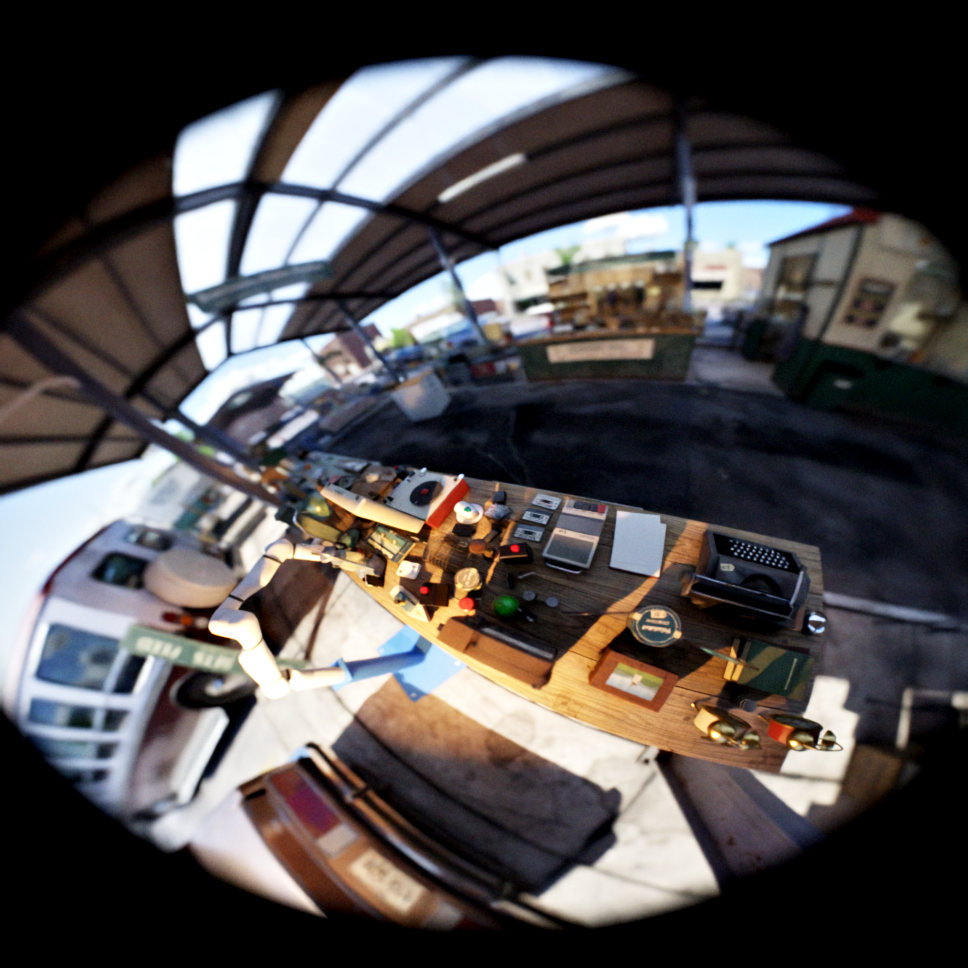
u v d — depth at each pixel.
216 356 4.674
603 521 0.609
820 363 0.973
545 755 0.554
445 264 3.195
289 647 1.343
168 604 0.701
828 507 0.786
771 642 0.256
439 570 0.730
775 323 1.484
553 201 1.824
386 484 1.180
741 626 0.330
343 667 0.648
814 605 0.263
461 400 3.817
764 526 0.953
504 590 0.616
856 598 0.425
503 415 2.869
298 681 0.466
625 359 2.387
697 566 0.464
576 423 2.255
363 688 1.006
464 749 0.645
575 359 2.719
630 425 1.977
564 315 3.322
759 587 0.332
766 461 1.202
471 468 2.246
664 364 2.180
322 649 1.278
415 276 5.172
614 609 0.485
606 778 0.386
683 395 2.072
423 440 3.080
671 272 1.705
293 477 2.017
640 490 1.466
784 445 1.205
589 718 0.311
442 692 0.922
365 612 1.439
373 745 0.695
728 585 0.338
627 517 0.639
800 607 0.253
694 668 0.314
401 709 0.872
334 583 1.730
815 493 0.883
